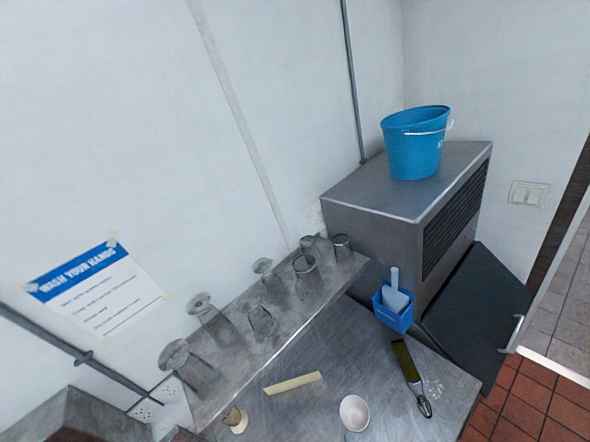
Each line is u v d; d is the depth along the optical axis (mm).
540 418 1262
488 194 1099
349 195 864
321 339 1062
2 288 466
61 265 512
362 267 827
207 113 610
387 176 896
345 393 866
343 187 930
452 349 888
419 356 893
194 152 617
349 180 965
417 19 936
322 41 766
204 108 602
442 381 811
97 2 437
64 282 524
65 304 536
